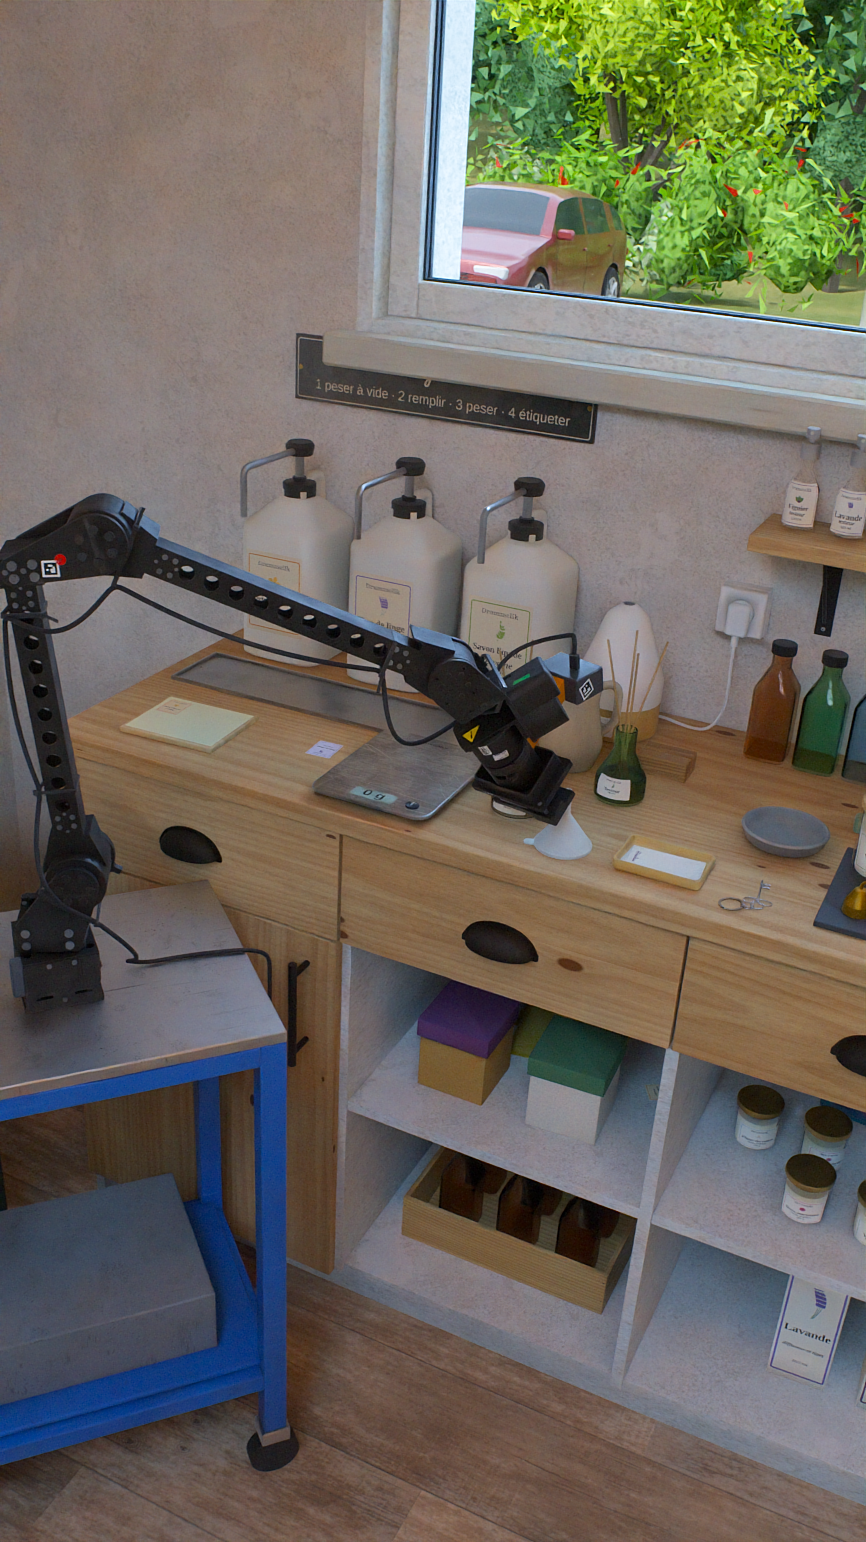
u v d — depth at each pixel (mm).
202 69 1996
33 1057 1461
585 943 1630
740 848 1687
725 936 1531
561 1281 2032
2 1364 1651
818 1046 1541
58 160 2166
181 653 2443
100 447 2349
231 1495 1825
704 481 1901
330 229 2005
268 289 2089
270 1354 1750
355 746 1893
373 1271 2077
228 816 1809
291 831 1769
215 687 2040
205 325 2163
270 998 1706
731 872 1632
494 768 1517
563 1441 1932
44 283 2270
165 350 2214
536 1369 2043
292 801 1739
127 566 1360
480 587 1940
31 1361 1668
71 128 2133
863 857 1595
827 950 1487
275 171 2008
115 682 2541
